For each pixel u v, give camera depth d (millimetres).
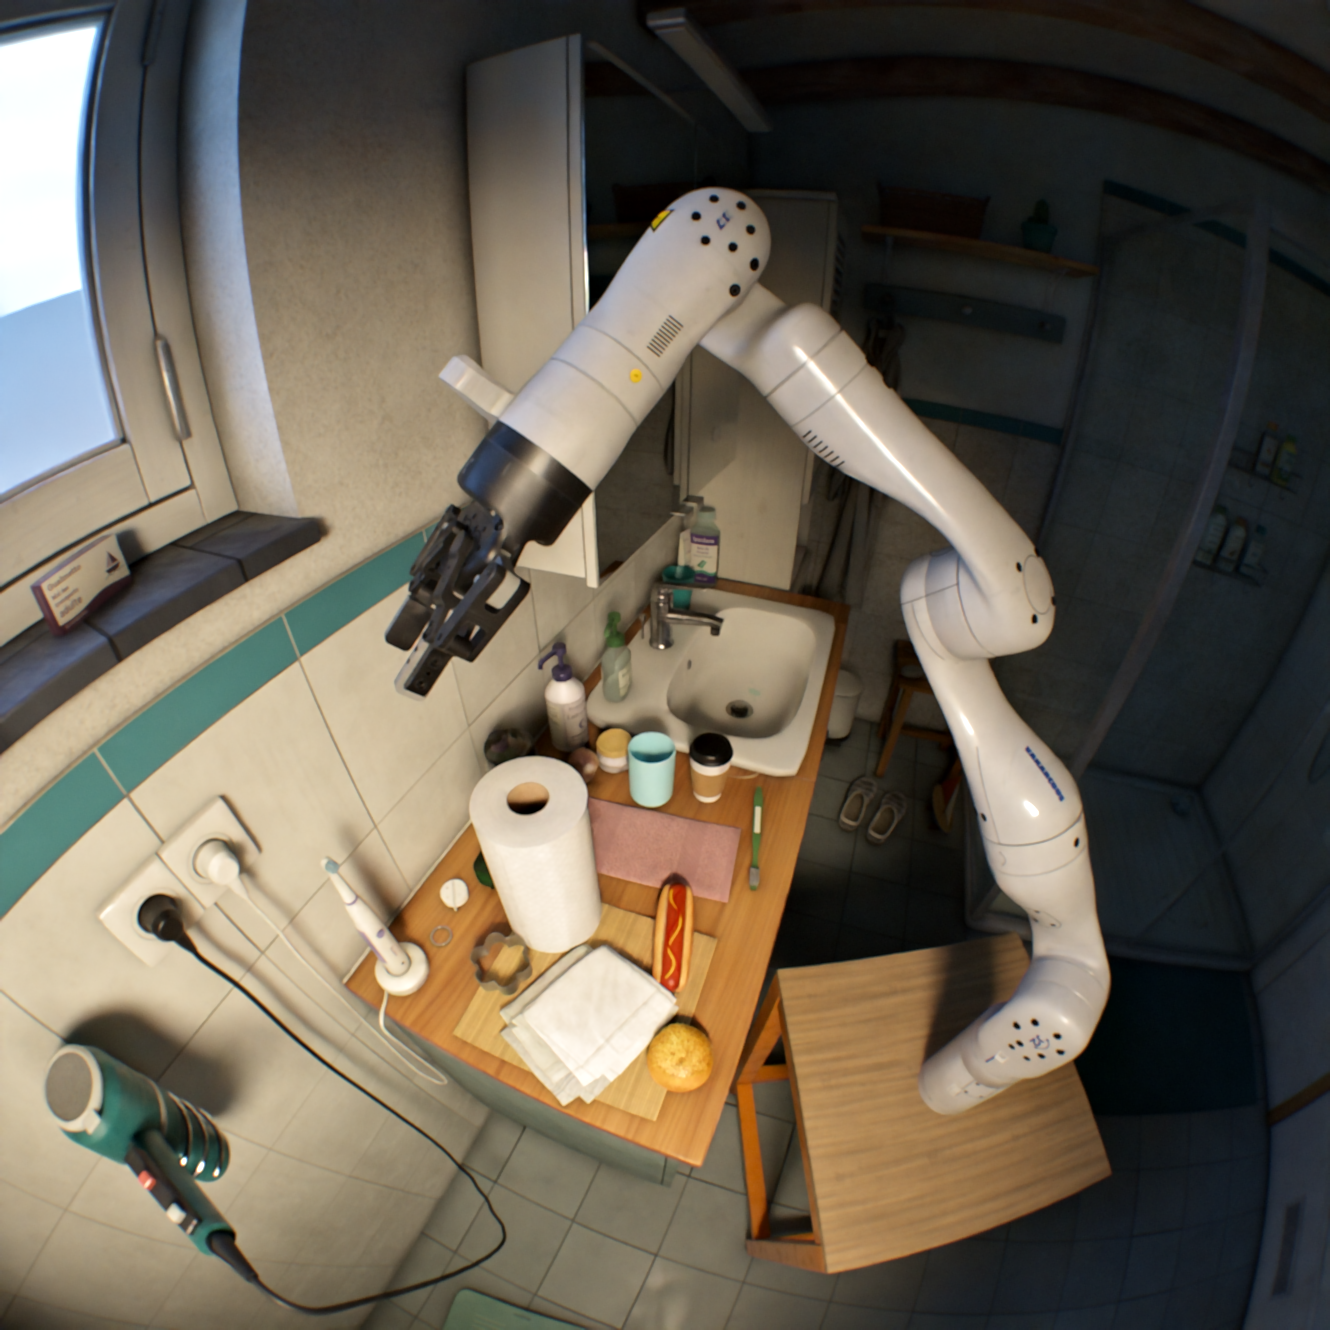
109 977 295
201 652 379
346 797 562
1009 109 959
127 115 197
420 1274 727
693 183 683
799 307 299
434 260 496
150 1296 191
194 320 365
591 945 649
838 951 1447
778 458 1295
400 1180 735
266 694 442
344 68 294
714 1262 802
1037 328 1284
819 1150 532
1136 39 417
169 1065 341
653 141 544
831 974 736
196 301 352
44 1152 172
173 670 356
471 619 291
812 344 300
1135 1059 1022
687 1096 500
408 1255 760
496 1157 988
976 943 754
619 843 782
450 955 630
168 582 344
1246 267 472
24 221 175
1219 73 351
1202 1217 546
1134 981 1219
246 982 442
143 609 310
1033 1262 662
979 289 1308
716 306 288
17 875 224
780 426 1250
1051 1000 390
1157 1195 678
